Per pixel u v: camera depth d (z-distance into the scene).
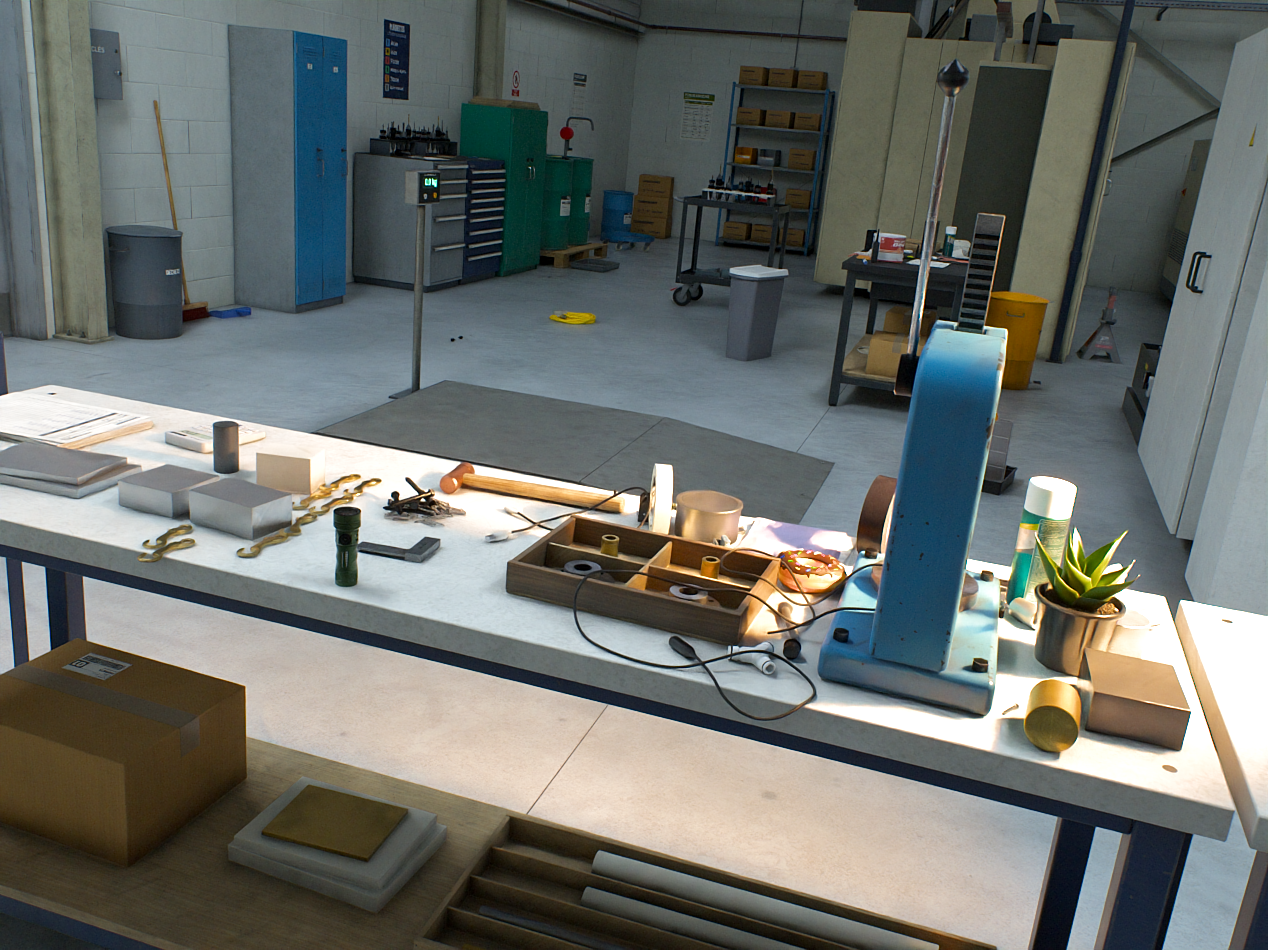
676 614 1.412
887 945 1.813
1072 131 8.114
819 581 1.569
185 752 1.983
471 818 2.112
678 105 14.757
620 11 13.937
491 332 7.682
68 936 2.020
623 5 13.983
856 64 10.251
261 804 2.099
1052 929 1.808
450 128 10.326
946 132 1.229
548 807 2.506
